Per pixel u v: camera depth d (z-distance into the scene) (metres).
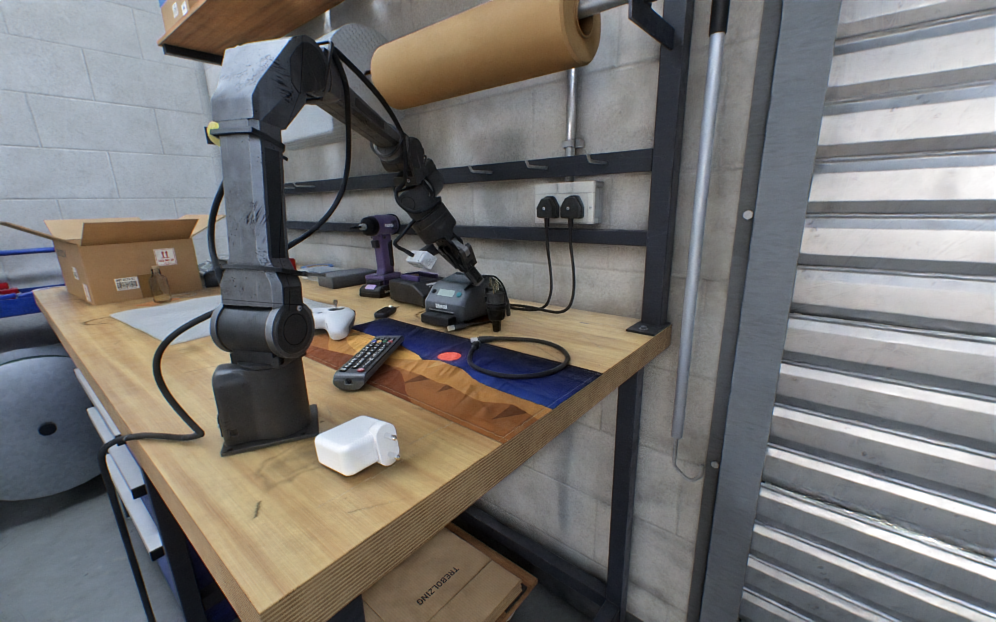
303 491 0.381
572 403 0.564
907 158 0.569
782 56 0.592
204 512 0.357
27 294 1.546
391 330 0.856
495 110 1.024
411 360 0.689
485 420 0.495
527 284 1.078
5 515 1.645
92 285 1.134
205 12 1.269
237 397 0.440
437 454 0.433
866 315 0.631
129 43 1.835
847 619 0.720
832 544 0.711
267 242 0.425
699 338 0.834
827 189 0.626
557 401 0.537
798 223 0.622
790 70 0.590
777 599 0.790
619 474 0.939
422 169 0.744
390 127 0.643
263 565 0.303
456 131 1.117
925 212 0.570
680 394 0.832
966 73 0.525
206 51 1.585
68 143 1.740
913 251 0.582
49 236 1.059
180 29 1.385
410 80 0.845
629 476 0.925
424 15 1.100
